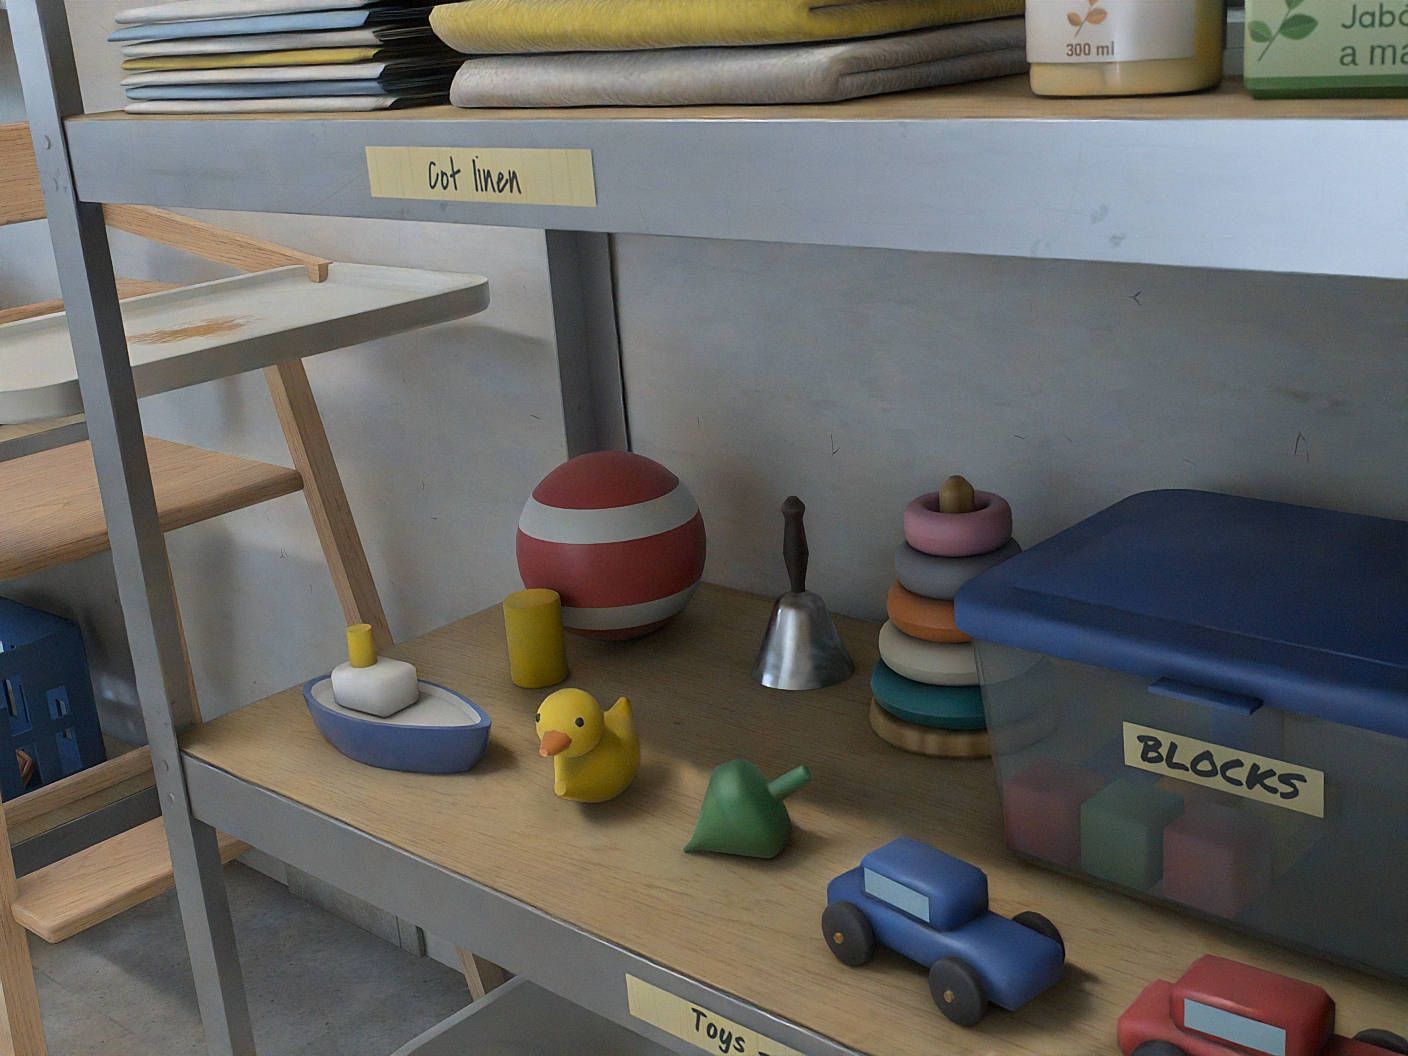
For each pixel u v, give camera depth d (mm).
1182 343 1051
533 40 766
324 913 1959
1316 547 902
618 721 1022
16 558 1401
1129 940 841
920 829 964
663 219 707
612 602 1206
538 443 1491
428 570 1655
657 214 709
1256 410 1031
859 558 1278
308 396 1572
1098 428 1108
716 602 1334
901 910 815
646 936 878
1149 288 1056
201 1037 1741
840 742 1079
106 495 1102
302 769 1100
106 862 1433
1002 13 767
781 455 1302
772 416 1297
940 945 798
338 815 1034
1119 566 897
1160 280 1049
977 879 808
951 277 1152
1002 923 804
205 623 1984
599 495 1203
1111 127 561
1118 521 971
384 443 1645
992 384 1154
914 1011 798
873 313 1205
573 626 1233
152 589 1143
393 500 1662
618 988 880
